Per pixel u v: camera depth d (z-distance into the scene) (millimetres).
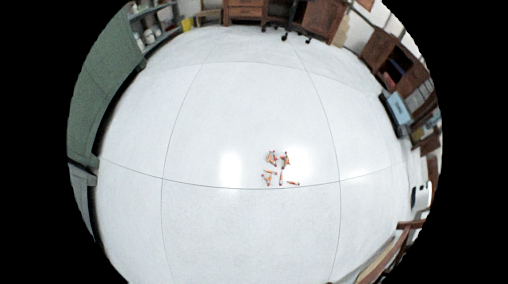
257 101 406
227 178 296
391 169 346
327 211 272
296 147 348
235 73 466
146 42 494
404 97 475
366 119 457
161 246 176
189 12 809
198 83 429
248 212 266
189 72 463
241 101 400
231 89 422
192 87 418
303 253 216
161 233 198
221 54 544
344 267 160
